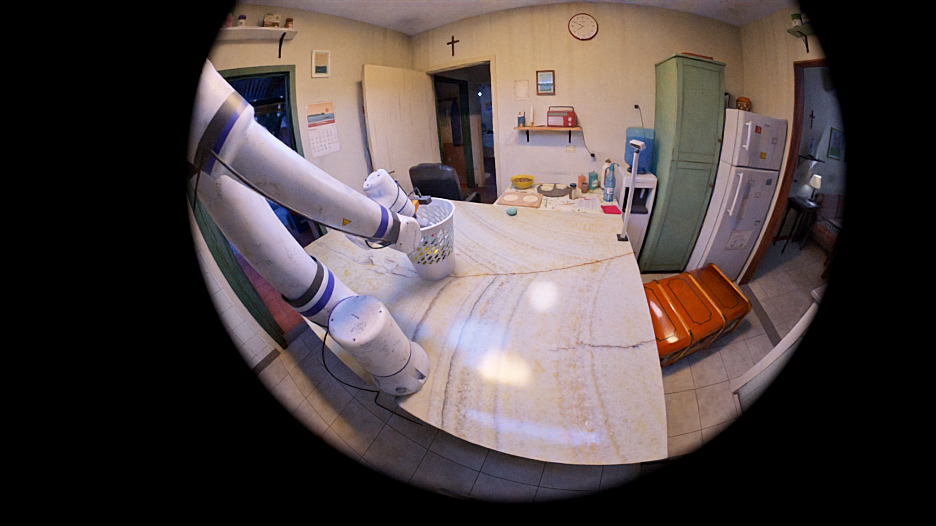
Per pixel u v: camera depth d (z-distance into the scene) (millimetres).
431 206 924
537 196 1792
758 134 853
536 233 1147
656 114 1599
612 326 543
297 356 611
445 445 436
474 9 1660
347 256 866
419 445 400
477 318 619
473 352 487
